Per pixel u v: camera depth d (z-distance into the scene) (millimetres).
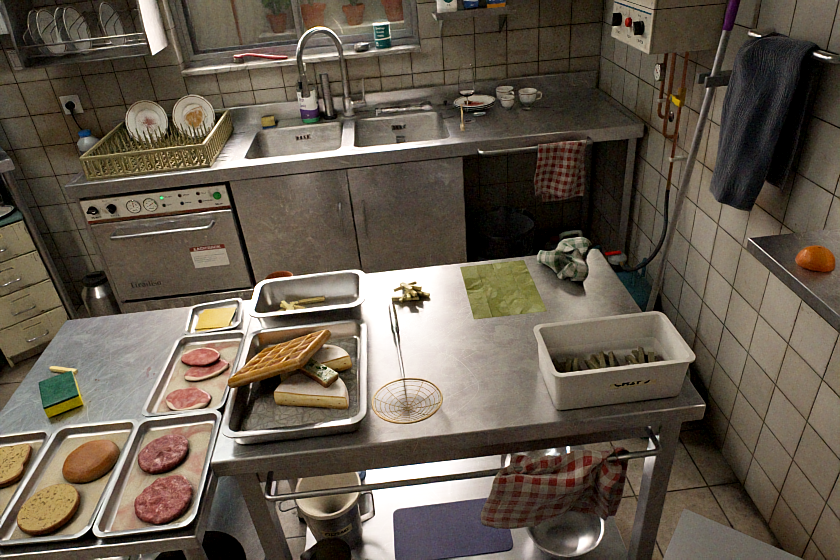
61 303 2893
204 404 1225
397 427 1088
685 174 1855
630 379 1055
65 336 1501
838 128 1363
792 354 1628
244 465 1060
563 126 2439
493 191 3146
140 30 2604
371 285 1512
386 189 2438
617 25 1995
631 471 2054
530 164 3082
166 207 2415
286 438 1077
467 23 2699
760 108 1476
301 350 1168
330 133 2779
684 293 2237
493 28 2718
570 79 2848
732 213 1851
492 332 1306
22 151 2837
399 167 2393
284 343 1266
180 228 2423
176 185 2349
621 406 1086
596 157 3040
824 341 1493
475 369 1207
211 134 2417
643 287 2361
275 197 2418
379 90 2825
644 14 1801
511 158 3057
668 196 2175
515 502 1083
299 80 2565
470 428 1071
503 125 2511
